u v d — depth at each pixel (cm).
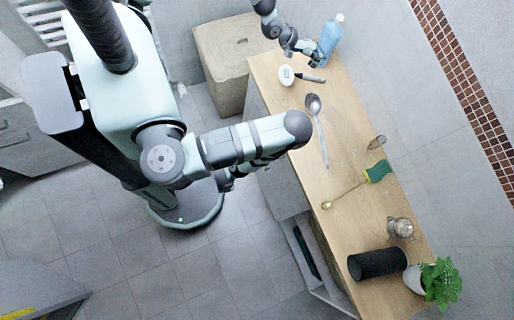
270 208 189.4
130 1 57.3
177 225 153.5
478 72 67.8
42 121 50.3
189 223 154.8
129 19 51.7
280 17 71.1
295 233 171.9
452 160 83.1
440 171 88.7
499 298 86.4
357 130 109.1
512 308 83.5
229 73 138.0
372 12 89.5
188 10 133.2
